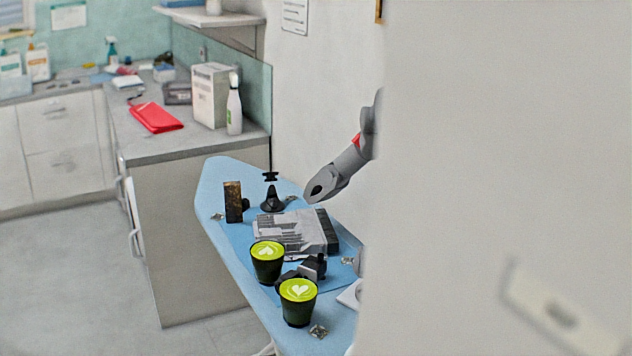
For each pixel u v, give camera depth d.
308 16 1.501
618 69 0.156
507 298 0.236
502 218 0.234
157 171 1.757
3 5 2.823
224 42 2.331
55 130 2.734
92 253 2.572
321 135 1.569
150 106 2.188
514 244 0.228
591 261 0.183
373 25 1.198
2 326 1.865
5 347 1.740
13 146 2.606
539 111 0.200
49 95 2.627
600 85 0.166
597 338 0.180
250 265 1.165
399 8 0.277
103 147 2.961
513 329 0.234
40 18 2.886
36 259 2.440
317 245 1.202
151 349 1.924
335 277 1.135
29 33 2.861
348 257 1.212
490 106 0.229
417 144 0.289
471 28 0.229
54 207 2.978
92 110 2.825
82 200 3.078
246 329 2.112
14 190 2.709
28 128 2.624
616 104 0.161
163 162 1.756
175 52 3.443
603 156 0.171
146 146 1.800
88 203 3.110
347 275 1.143
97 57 3.254
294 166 1.809
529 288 0.220
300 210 1.355
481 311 0.257
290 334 0.945
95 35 3.176
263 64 1.894
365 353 0.396
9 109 2.505
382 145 0.323
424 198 0.291
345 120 1.416
